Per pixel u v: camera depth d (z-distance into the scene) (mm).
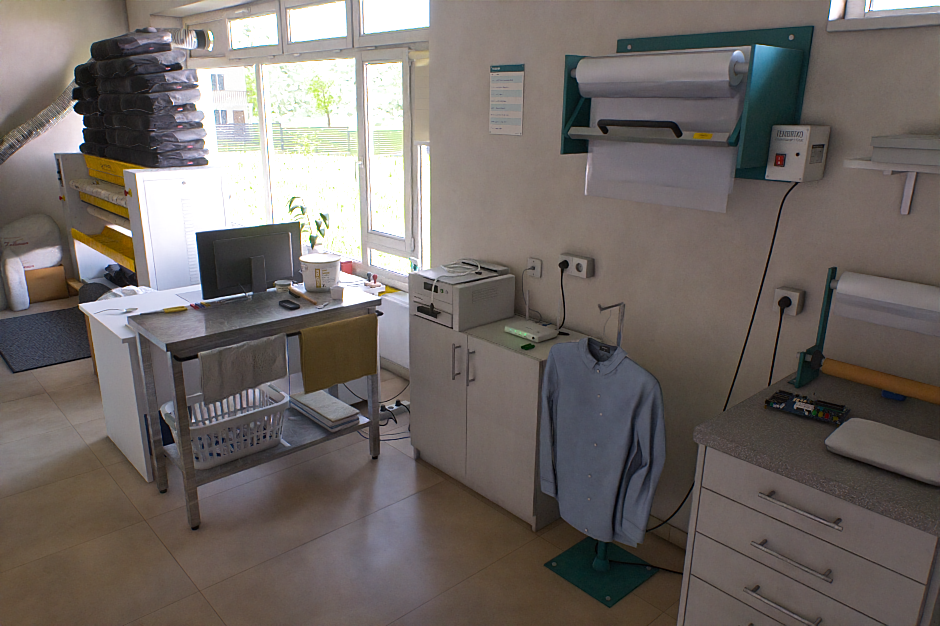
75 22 6157
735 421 1877
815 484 1620
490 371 2895
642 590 2566
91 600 2484
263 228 3416
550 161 2953
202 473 2914
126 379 3173
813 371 2155
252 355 2785
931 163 1696
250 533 2878
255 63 5327
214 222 4891
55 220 6405
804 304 2264
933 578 1523
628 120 2191
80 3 6149
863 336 2147
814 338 2261
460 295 2951
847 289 2019
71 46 6178
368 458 3495
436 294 3057
